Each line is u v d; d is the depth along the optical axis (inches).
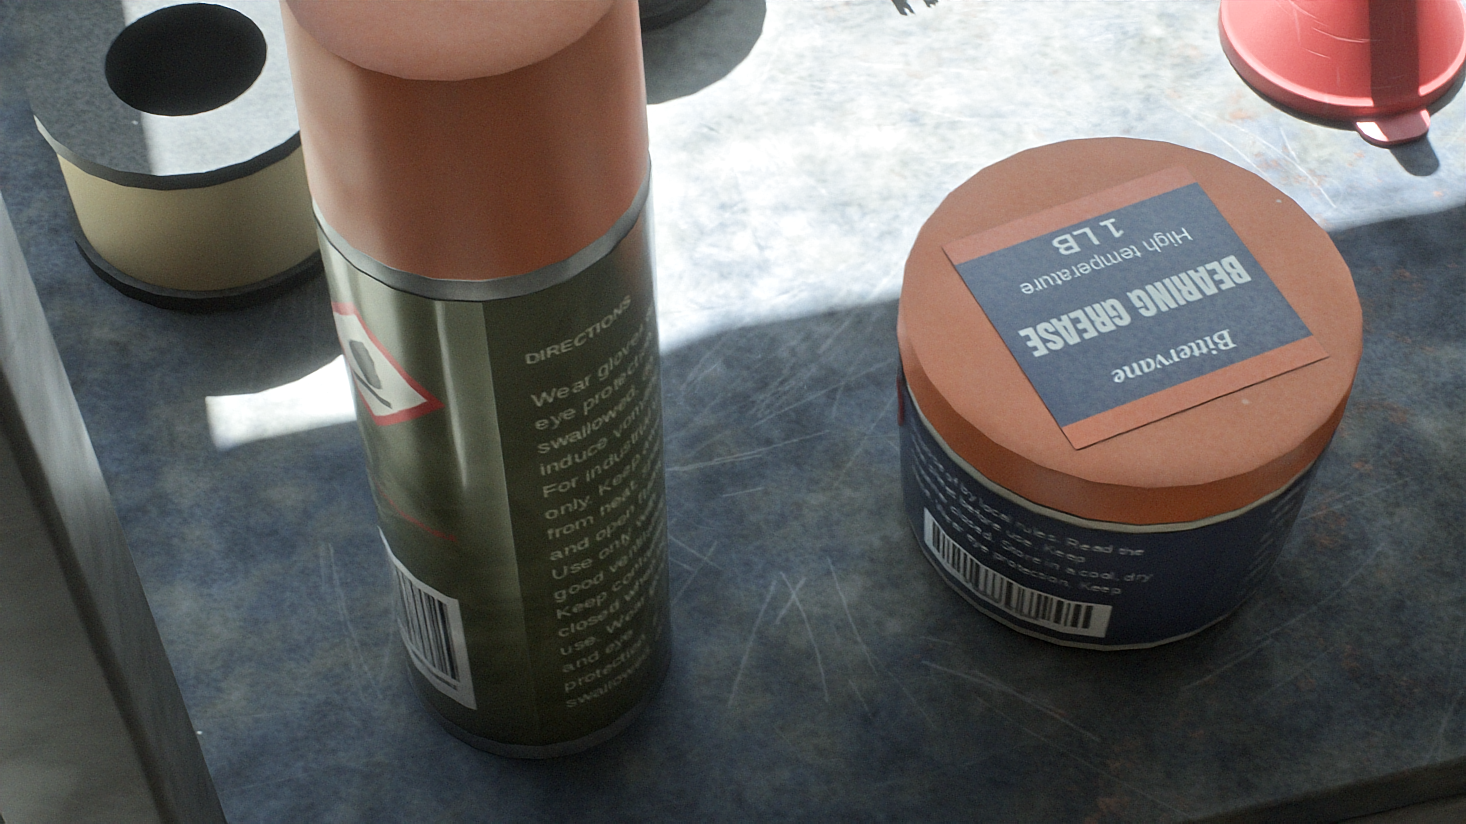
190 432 25.45
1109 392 21.84
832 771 23.02
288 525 24.73
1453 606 24.16
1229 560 22.68
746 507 24.88
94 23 26.02
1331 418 21.76
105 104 25.28
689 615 24.08
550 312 17.98
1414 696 23.53
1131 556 22.14
